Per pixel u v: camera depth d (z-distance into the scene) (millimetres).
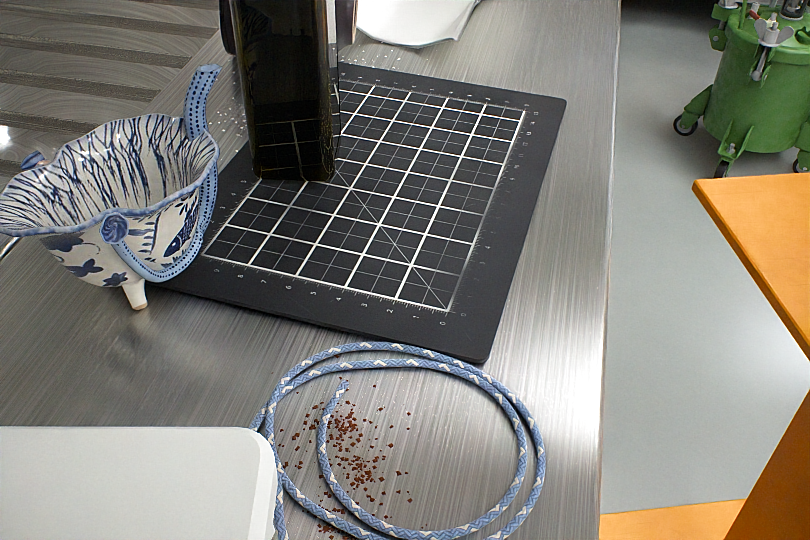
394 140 466
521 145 464
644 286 1675
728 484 1309
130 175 369
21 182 327
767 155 2069
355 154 454
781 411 1427
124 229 308
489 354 339
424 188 429
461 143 464
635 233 1812
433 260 384
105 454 243
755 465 1338
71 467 239
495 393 322
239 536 223
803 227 672
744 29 1813
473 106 497
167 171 370
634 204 1896
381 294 365
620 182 1965
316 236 397
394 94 507
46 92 812
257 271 376
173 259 356
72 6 791
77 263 330
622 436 1379
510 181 436
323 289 367
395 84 517
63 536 222
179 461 241
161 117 364
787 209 691
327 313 355
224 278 372
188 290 366
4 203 317
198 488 234
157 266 352
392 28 584
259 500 233
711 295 1657
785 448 815
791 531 815
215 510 229
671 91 2323
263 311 359
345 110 491
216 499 232
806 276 624
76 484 235
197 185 327
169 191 376
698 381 1478
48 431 249
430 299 363
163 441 247
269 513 236
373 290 367
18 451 243
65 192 343
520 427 309
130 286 351
